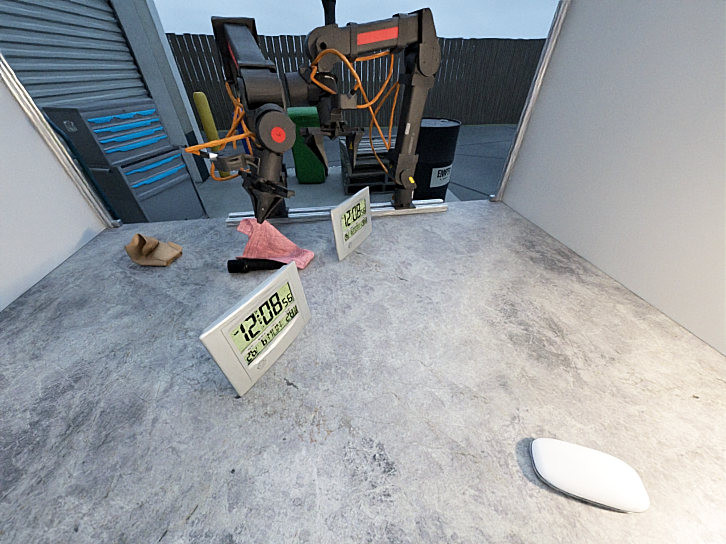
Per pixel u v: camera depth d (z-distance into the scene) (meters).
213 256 0.670
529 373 0.416
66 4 2.163
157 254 0.635
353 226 0.667
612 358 0.437
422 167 2.501
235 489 0.301
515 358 0.437
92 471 0.315
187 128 3.420
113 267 0.633
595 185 0.619
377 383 0.402
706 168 0.440
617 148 0.566
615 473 0.296
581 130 0.639
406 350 0.449
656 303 0.526
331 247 0.705
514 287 0.578
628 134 0.544
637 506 0.279
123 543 0.268
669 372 0.418
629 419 0.362
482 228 0.789
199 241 0.728
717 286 0.441
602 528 0.277
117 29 2.674
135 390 0.393
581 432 0.349
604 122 0.587
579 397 0.386
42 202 0.616
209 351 0.321
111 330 0.482
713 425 0.356
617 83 0.555
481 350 0.449
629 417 0.364
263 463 0.321
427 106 6.817
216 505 0.290
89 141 1.728
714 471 0.316
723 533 0.274
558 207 0.721
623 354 0.443
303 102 0.602
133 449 0.333
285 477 0.310
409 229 0.783
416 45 0.596
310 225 0.802
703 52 0.431
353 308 0.527
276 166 0.523
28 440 0.341
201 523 0.279
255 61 0.471
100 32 2.477
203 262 0.650
